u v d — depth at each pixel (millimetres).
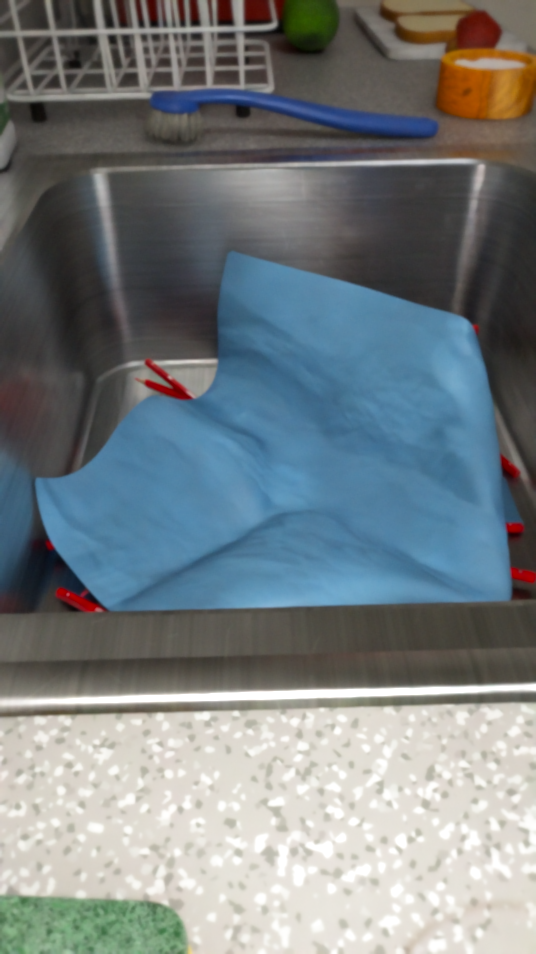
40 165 596
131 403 644
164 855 192
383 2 1025
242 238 623
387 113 701
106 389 661
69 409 585
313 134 655
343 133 656
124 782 207
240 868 189
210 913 181
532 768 208
